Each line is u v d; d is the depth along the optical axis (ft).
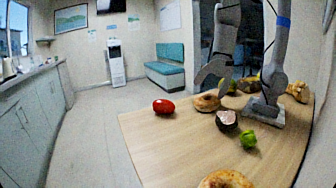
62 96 5.378
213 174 0.519
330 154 0.170
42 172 1.973
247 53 15.425
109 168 2.987
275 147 0.681
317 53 1.653
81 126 4.810
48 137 2.972
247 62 15.986
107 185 2.435
